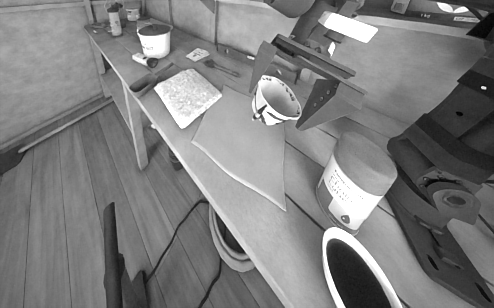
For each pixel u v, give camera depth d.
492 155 0.186
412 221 0.245
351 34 0.125
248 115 0.437
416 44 0.410
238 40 0.830
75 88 1.249
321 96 0.183
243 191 0.278
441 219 0.227
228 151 0.341
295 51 0.192
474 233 0.240
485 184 0.302
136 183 0.828
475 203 0.198
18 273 0.566
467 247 0.227
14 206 0.729
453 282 0.195
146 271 0.580
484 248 0.227
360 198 0.209
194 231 0.677
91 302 0.521
